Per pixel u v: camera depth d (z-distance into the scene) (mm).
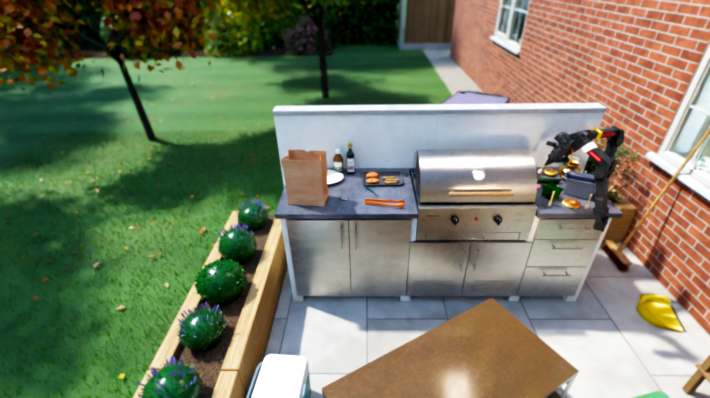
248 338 2227
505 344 2112
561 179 2797
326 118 2778
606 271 3213
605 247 3412
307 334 2705
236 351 2145
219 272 2401
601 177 2125
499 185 2422
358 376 1959
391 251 2650
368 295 2899
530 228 2516
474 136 2841
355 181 2816
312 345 2626
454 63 9978
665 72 3028
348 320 2807
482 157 2481
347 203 2557
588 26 4068
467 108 2725
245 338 2219
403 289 2858
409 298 2942
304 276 2797
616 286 3063
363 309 2895
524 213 2449
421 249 2636
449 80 8532
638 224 3105
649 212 3031
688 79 2813
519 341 2127
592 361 2492
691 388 2259
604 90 3800
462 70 9312
